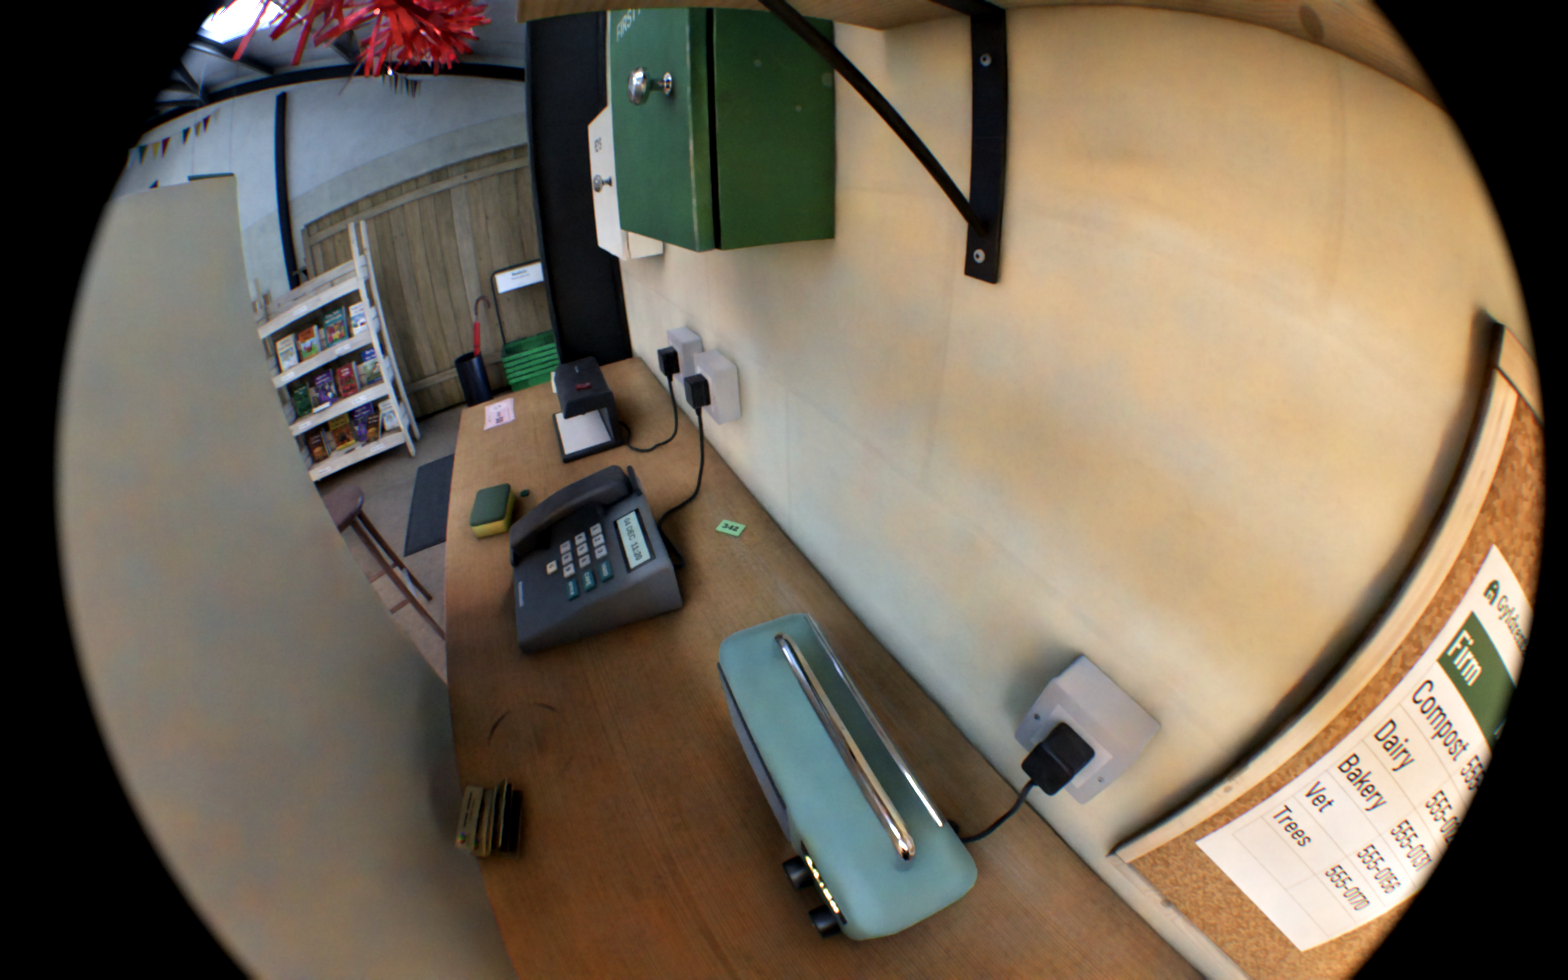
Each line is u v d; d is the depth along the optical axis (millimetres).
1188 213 147
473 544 664
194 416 147
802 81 296
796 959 256
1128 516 233
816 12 208
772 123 307
